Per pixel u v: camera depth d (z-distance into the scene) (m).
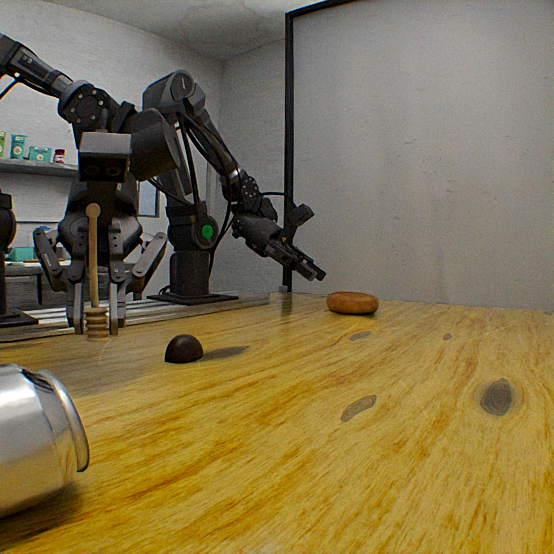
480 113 0.756
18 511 0.103
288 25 1.030
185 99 0.633
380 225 0.943
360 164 0.955
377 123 0.926
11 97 1.897
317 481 0.170
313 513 0.143
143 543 0.114
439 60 0.795
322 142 1.024
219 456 0.195
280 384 0.323
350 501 0.151
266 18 2.594
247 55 3.196
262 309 0.750
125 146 0.266
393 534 0.122
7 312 0.426
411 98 0.857
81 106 0.363
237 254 3.332
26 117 2.022
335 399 0.286
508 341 0.442
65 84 0.367
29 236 2.159
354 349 0.443
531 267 0.707
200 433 0.223
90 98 0.363
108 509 0.133
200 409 0.262
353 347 0.452
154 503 0.144
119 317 0.278
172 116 0.619
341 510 0.144
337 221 1.001
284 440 0.218
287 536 0.127
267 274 3.130
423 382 0.315
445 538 0.113
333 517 0.139
